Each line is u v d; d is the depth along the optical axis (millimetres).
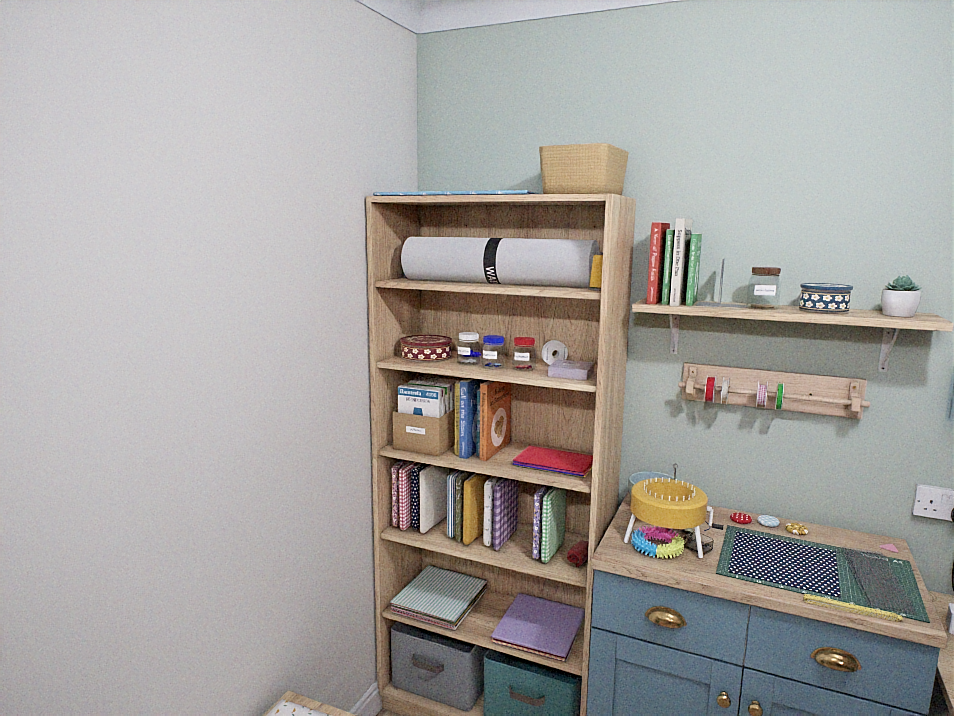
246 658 1684
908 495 1806
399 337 2191
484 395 2001
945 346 1707
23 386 1107
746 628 1565
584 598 2242
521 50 2028
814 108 1732
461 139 2164
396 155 2119
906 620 1433
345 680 2133
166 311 1358
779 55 1744
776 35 1738
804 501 1923
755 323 1890
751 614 1554
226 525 1574
